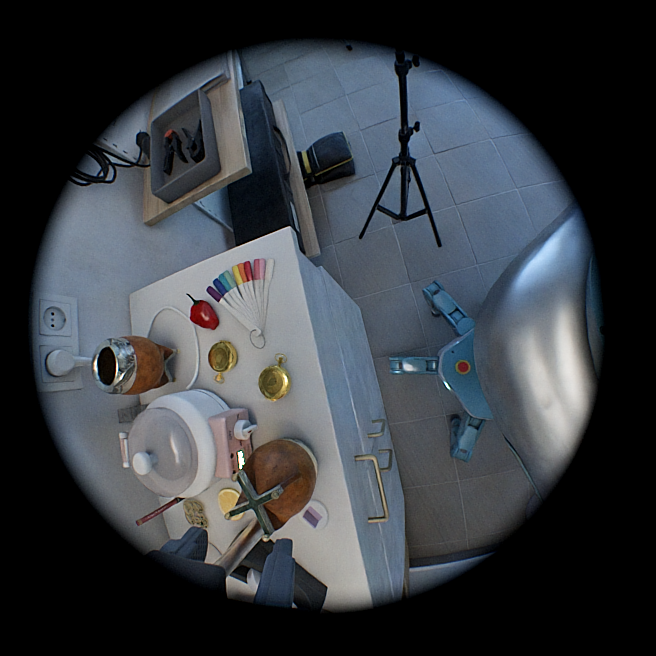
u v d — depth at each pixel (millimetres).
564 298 142
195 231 735
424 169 1148
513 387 161
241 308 367
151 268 550
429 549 996
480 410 774
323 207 1290
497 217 1034
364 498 397
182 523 388
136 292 459
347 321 680
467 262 1062
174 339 418
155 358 348
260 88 894
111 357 351
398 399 1105
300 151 1308
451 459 1015
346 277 1222
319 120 1345
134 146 550
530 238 985
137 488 389
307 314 349
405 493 1058
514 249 1005
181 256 655
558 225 160
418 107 1177
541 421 148
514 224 1010
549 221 961
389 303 1151
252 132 887
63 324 342
